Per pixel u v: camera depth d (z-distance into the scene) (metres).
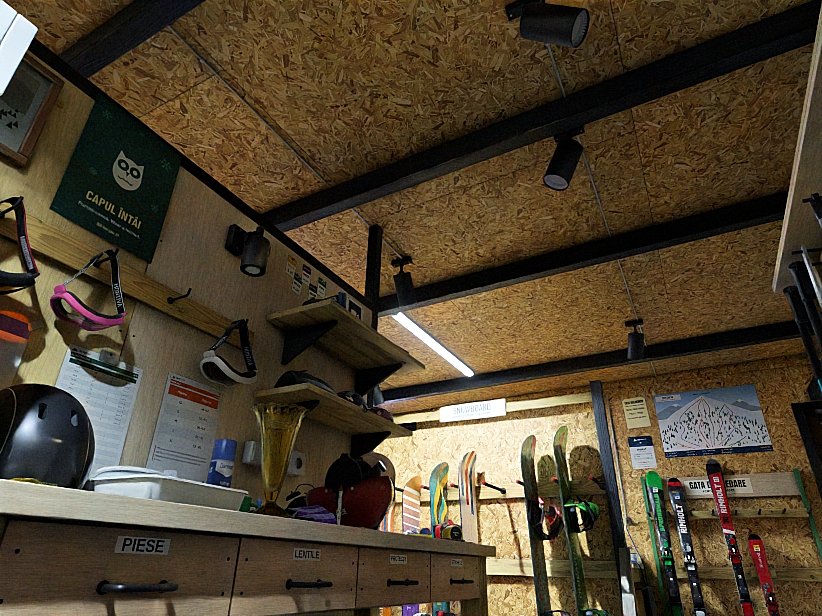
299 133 2.314
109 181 1.459
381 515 1.497
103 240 1.412
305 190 2.657
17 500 0.608
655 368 4.906
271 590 0.961
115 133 1.508
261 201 2.738
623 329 4.134
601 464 3.262
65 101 1.395
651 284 3.495
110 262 1.362
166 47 1.939
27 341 1.191
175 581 0.795
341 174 2.550
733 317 3.933
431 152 2.369
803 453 4.265
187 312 1.589
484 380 5.012
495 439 3.664
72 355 1.275
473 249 3.130
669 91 1.959
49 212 1.298
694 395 4.828
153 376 1.463
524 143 2.199
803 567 3.978
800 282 1.553
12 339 1.163
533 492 3.249
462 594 1.656
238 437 1.694
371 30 1.874
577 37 1.673
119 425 1.344
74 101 1.419
